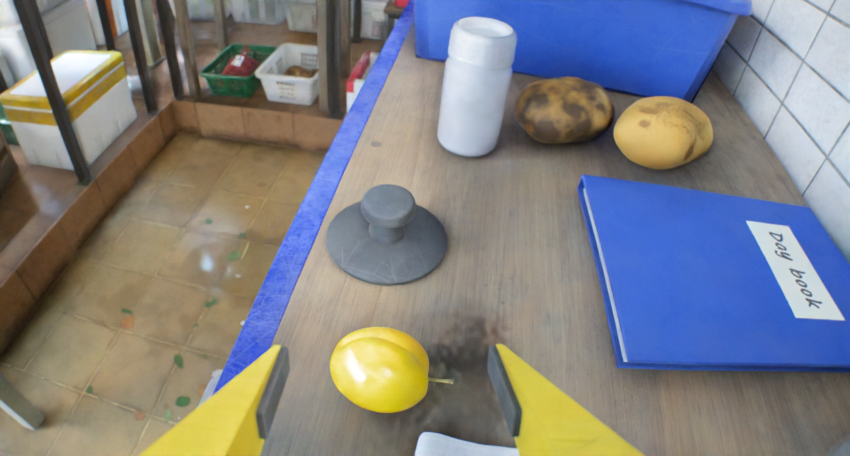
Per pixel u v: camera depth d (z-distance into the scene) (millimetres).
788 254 299
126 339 1160
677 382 239
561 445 87
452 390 231
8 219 1229
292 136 1803
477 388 232
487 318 266
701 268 284
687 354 235
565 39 454
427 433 205
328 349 243
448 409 223
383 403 200
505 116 429
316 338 248
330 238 296
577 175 372
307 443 205
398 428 215
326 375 232
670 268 282
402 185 346
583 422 95
